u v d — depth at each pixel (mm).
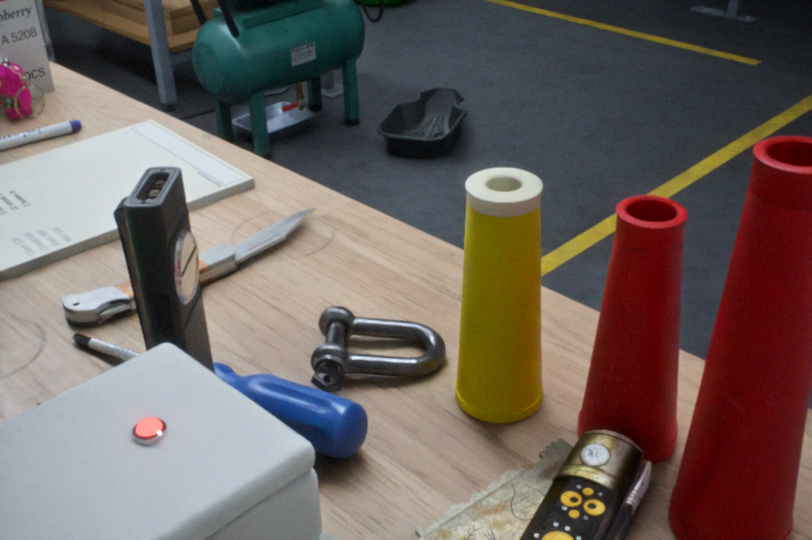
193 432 227
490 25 3735
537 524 382
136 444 224
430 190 2557
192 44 3045
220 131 2831
